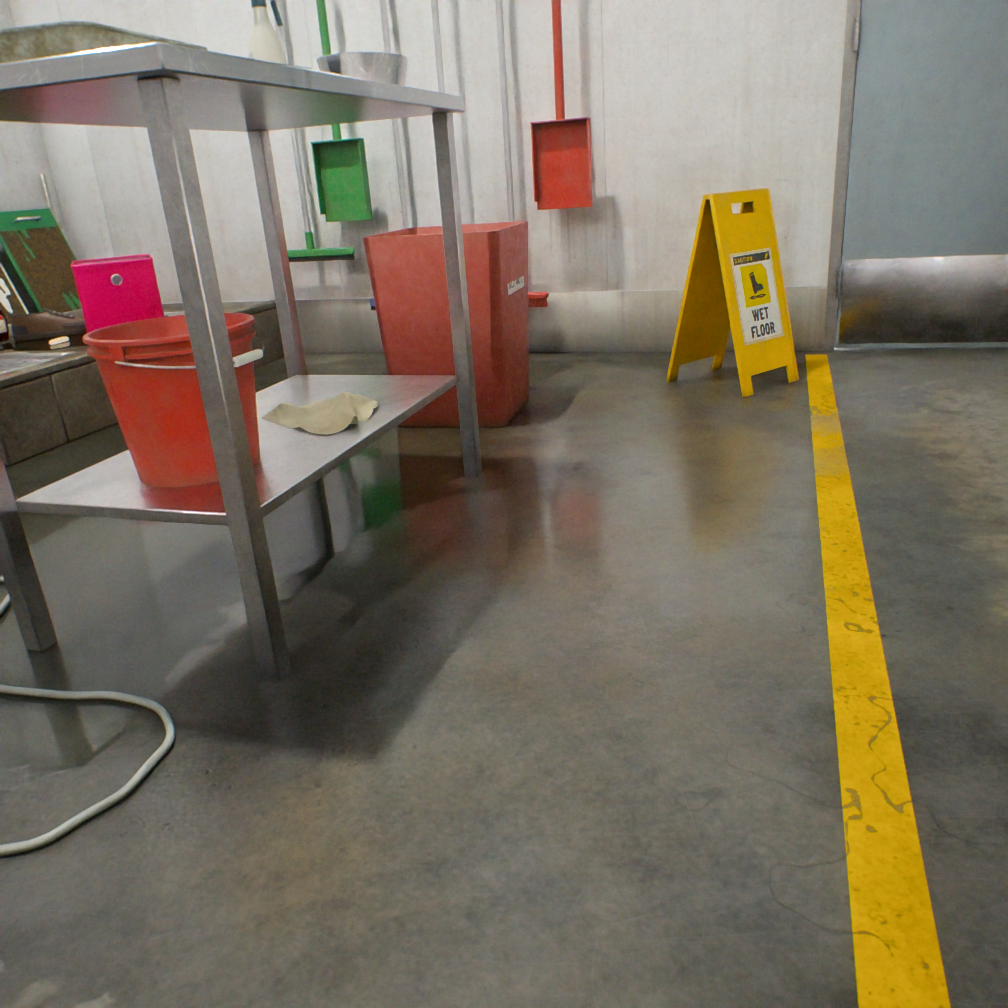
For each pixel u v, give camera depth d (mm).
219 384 1105
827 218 2989
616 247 3241
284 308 2070
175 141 999
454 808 994
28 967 826
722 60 2904
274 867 927
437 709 1183
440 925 840
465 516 1851
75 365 2658
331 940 832
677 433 2316
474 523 1810
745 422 2370
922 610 1347
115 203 3824
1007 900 823
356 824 980
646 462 2107
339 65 1594
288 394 1926
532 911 848
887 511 1723
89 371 2711
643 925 824
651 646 1300
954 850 885
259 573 1208
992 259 2880
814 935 800
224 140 3555
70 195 3878
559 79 2936
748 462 2057
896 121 2816
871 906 827
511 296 2446
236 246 3723
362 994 774
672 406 2577
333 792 1035
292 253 3555
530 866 903
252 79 1099
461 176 3316
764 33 2838
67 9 3546
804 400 2541
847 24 2757
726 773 1020
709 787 999
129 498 1323
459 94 3204
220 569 1675
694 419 2431
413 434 2479
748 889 856
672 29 2914
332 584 1578
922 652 1235
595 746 1084
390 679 1262
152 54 940
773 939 799
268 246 2020
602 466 2101
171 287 3901
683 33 2909
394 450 2343
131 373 1275
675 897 853
